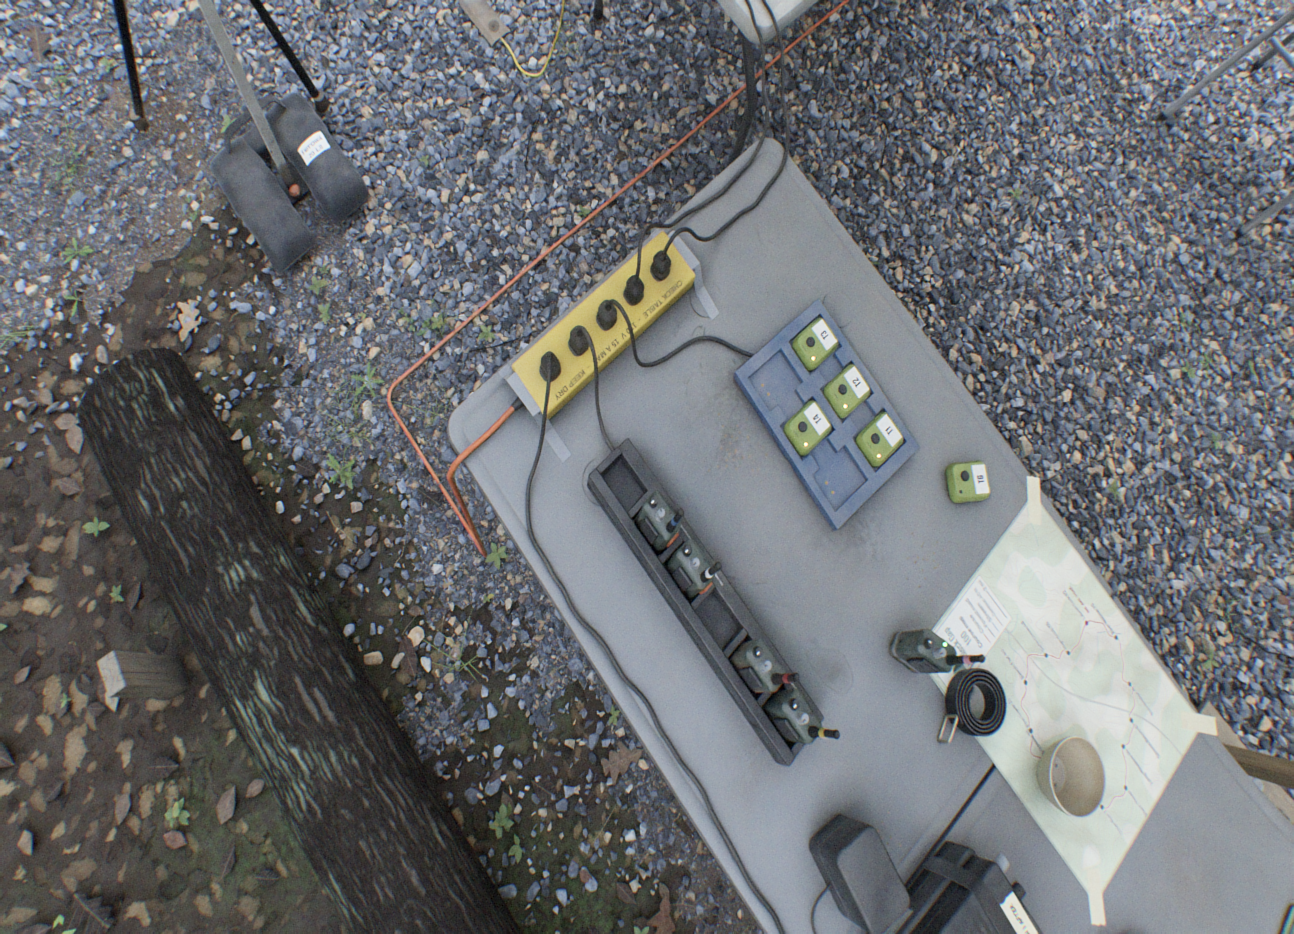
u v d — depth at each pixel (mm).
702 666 1142
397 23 2211
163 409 1617
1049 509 1271
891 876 988
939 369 1309
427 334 1992
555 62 2241
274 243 1924
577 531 1167
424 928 1409
